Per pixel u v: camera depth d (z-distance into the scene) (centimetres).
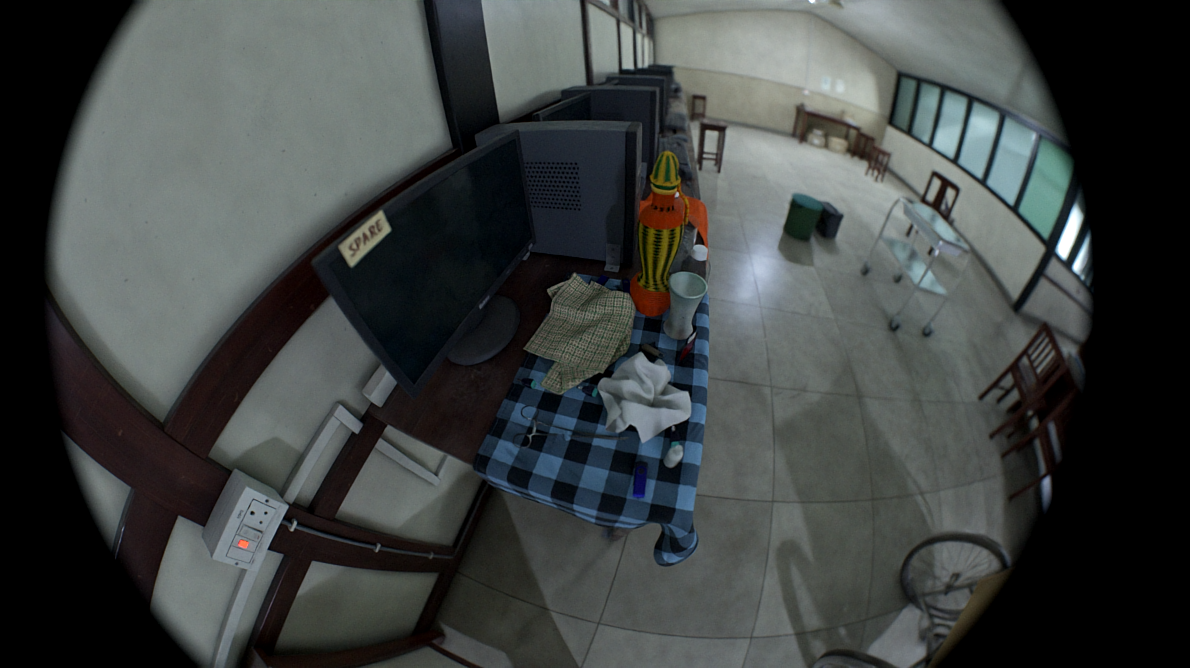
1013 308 106.4
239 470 24.3
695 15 427.3
